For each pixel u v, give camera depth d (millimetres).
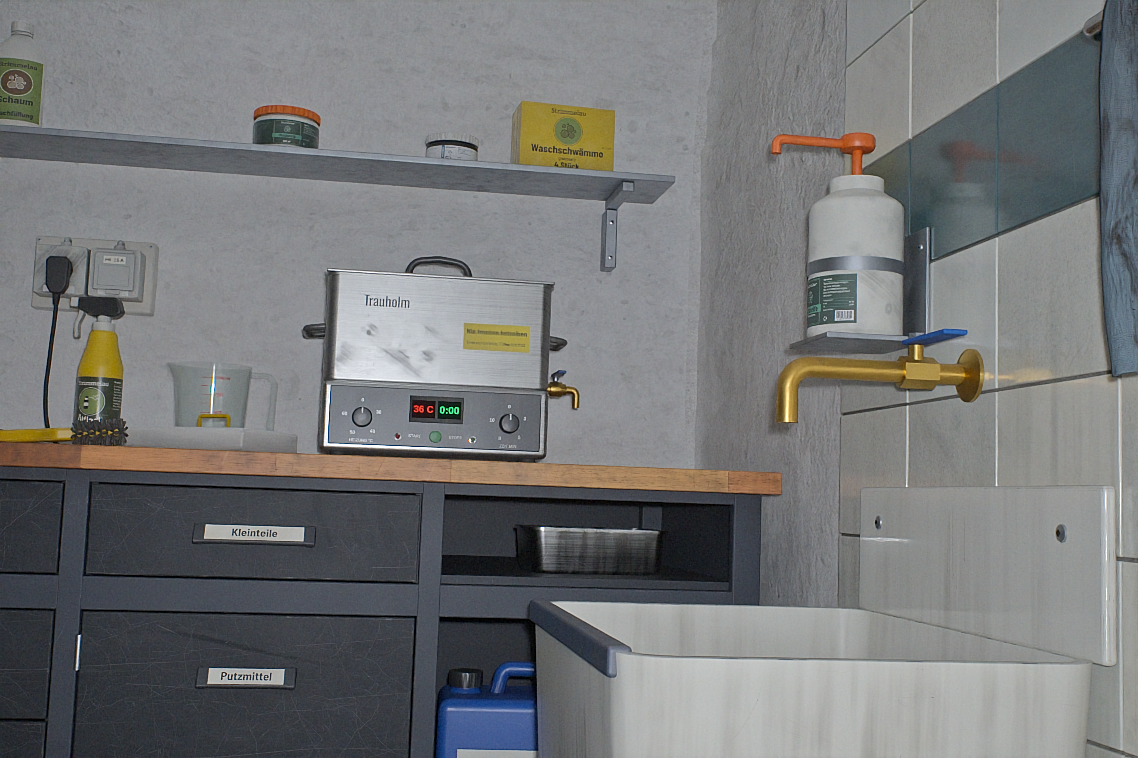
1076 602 1043
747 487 1732
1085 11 1101
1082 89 1099
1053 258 1132
